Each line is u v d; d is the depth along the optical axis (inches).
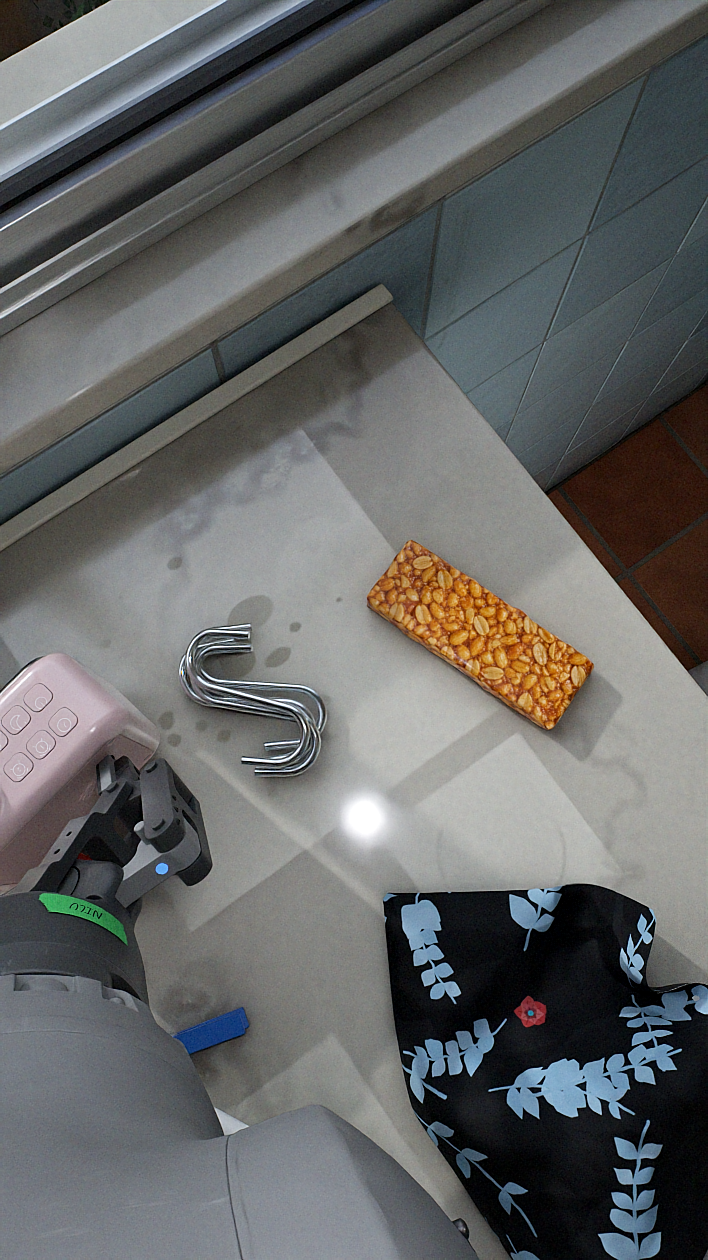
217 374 20.94
